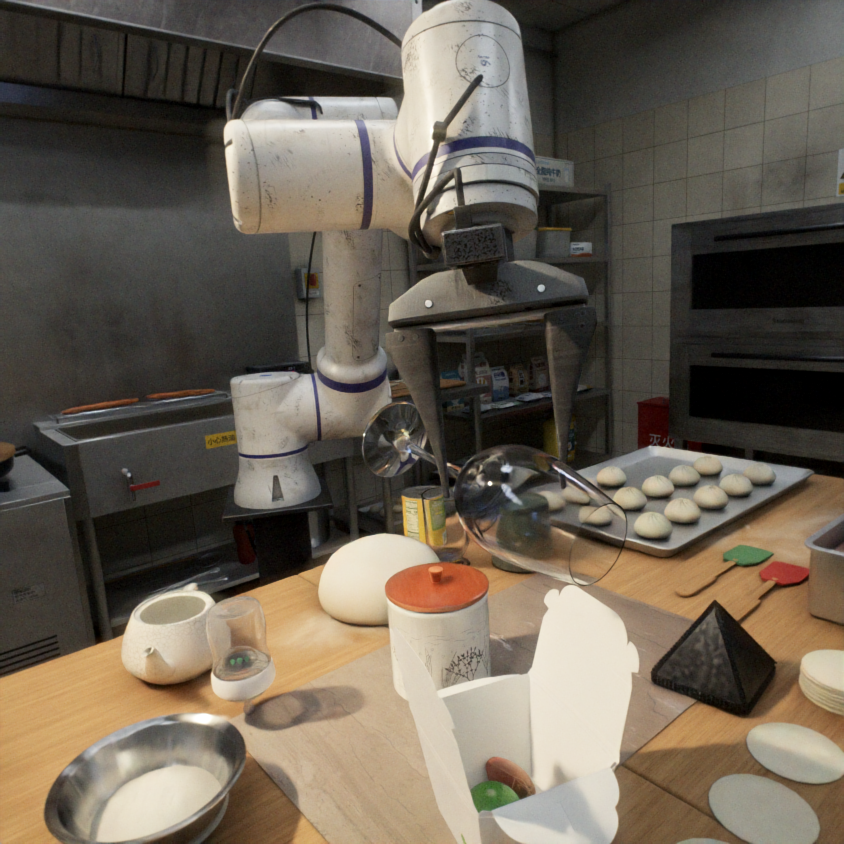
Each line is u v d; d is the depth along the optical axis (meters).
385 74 2.160
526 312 0.509
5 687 0.822
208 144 2.800
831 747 0.631
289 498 1.459
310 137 0.583
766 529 1.180
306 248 3.155
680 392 2.906
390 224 0.642
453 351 3.838
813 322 2.448
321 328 3.257
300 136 0.582
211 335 2.903
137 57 2.376
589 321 0.491
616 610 0.919
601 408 4.261
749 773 0.607
